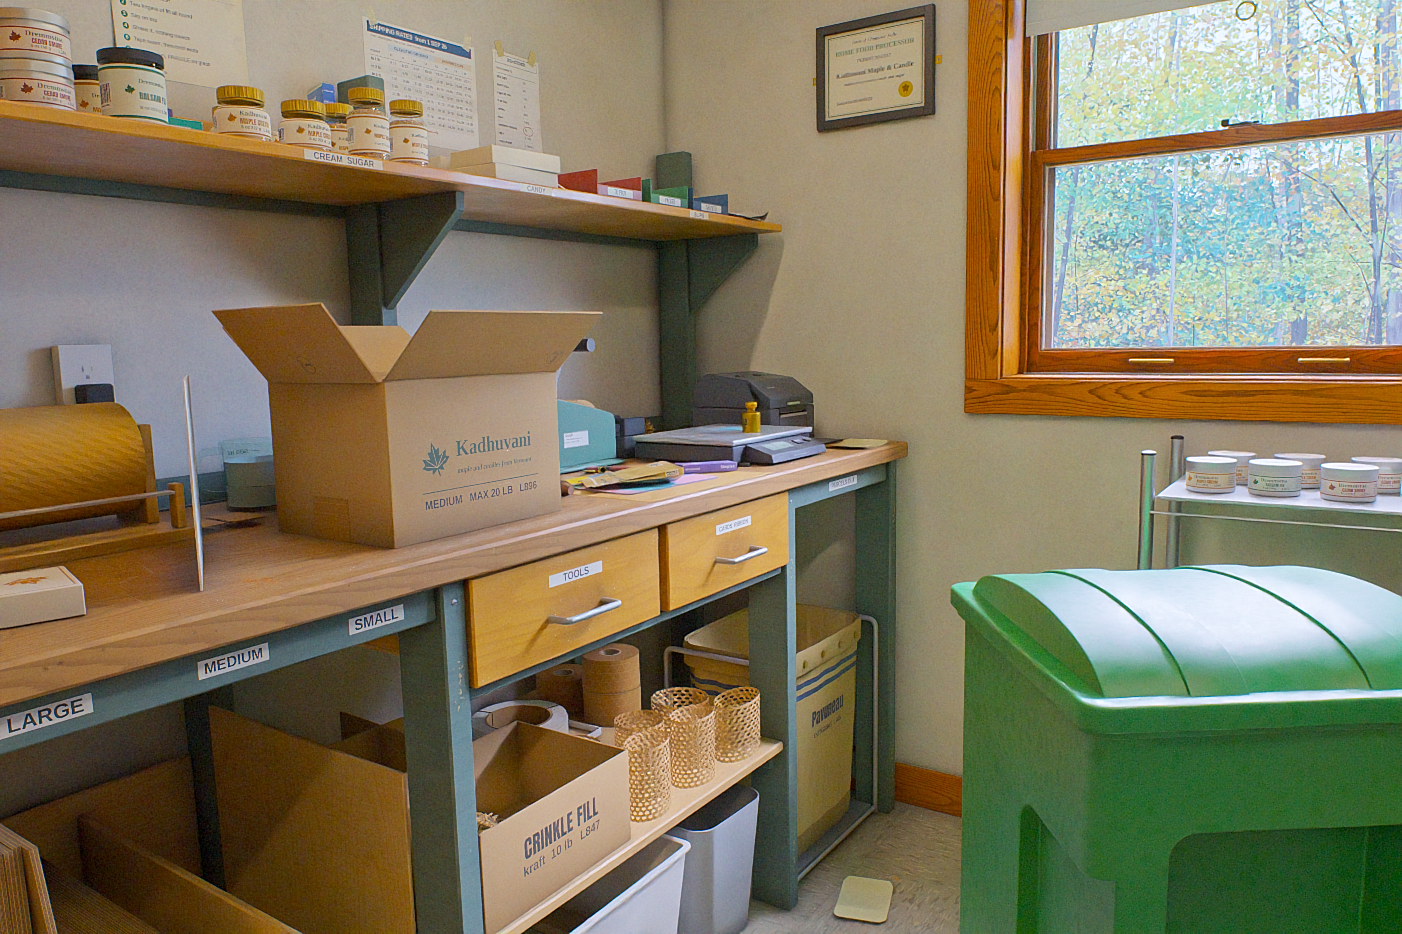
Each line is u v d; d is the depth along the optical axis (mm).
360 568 1111
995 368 2182
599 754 1587
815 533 2509
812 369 2458
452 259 2048
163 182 1495
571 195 1797
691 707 1813
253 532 1342
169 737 1612
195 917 1275
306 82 1750
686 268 2550
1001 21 2085
